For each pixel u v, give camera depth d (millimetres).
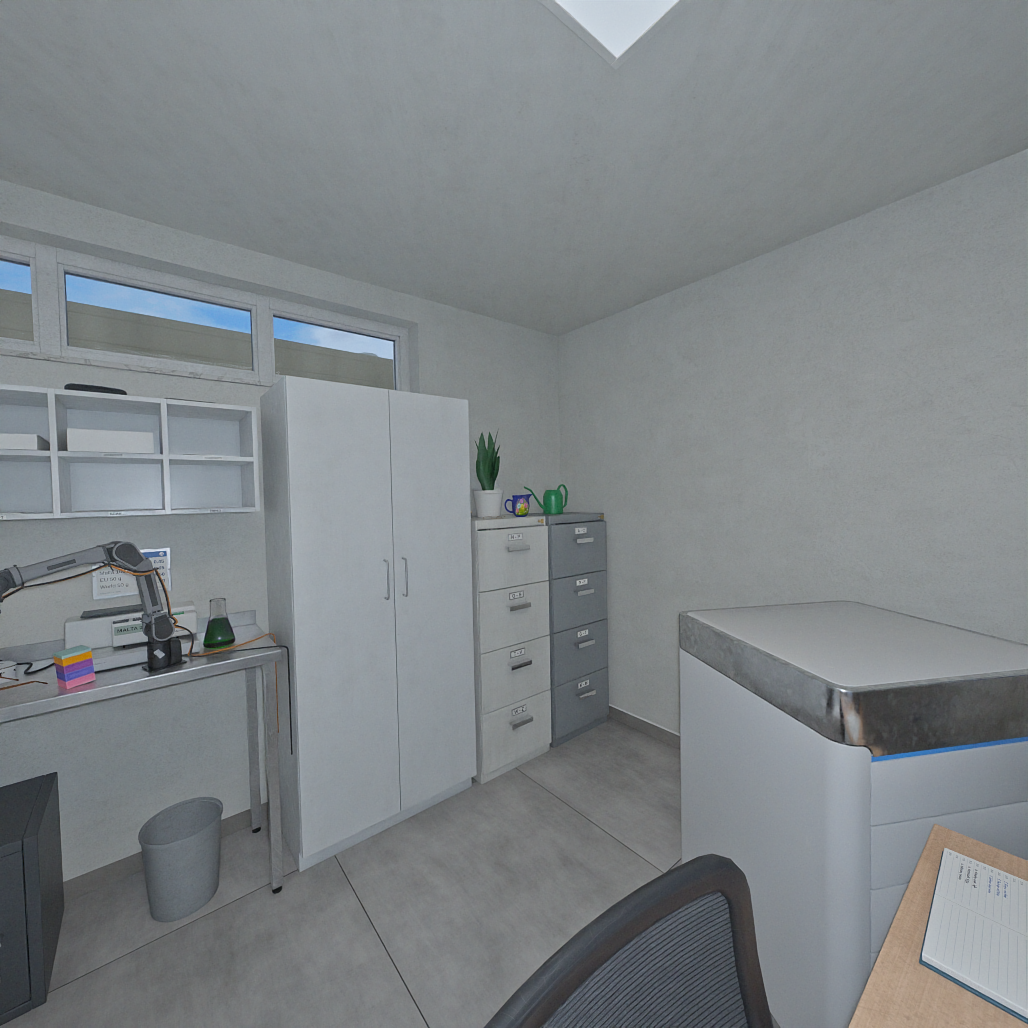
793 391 2056
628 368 2740
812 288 1984
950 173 1608
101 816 1718
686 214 1814
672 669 2581
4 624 1557
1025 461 1525
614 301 2625
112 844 1738
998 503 1576
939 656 1187
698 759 1555
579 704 2702
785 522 2100
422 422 2026
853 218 1863
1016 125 1399
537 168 1541
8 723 1565
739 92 1263
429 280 2323
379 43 1106
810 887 1092
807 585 2040
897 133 1421
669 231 1930
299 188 1616
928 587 1725
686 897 559
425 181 1593
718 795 1448
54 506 1414
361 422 1853
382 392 1908
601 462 2926
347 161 1491
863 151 1494
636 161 1518
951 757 1041
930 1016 607
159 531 1817
